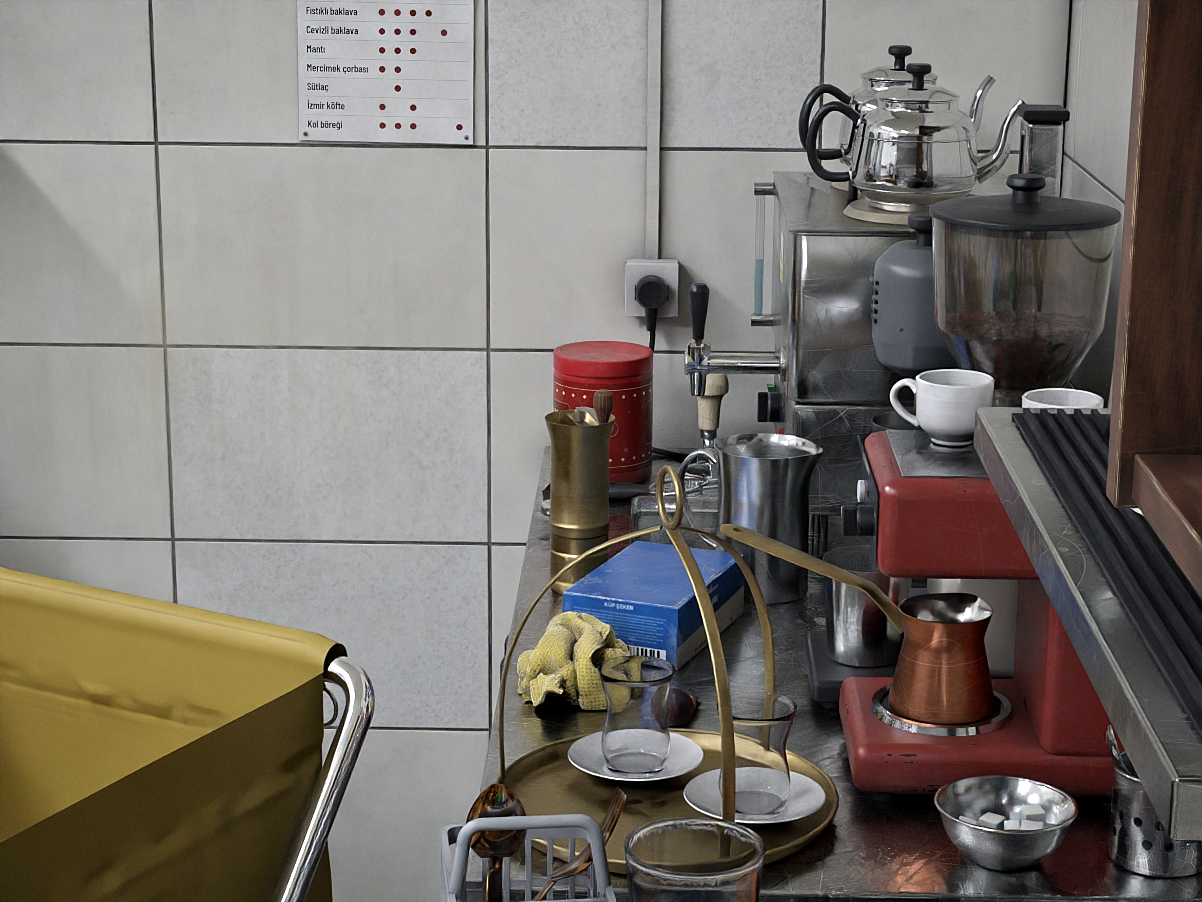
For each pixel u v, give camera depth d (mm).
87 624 2177
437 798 3089
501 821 1511
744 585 2349
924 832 1824
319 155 2878
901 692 1912
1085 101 2711
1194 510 816
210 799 1923
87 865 1792
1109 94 2567
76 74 2860
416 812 3095
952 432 1882
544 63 2843
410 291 2918
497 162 2874
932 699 1894
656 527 1803
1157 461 878
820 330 2398
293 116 2867
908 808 1868
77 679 2199
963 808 1806
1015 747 1862
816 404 2425
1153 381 883
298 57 2845
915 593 2244
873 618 2079
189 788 1896
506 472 2974
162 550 3012
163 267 2919
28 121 2876
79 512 3001
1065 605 1235
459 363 2940
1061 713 1844
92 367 2953
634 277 2863
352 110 2860
